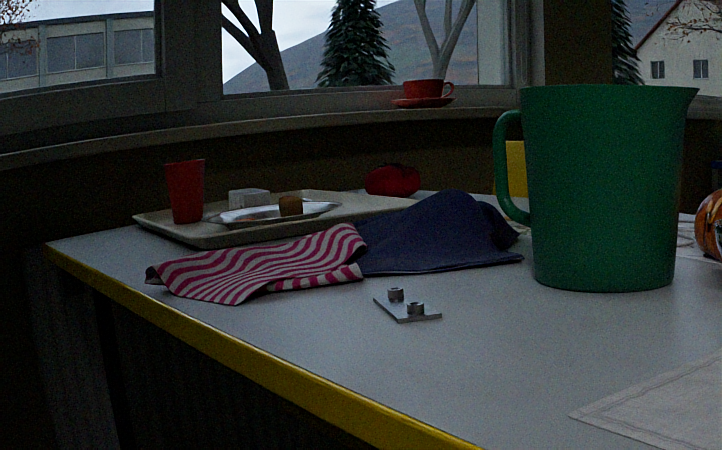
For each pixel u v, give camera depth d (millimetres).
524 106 557
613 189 536
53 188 1256
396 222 731
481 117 1800
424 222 714
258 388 1583
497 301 548
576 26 2138
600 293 566
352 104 1762
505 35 2071
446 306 538
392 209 962
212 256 652
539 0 2040
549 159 547
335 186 1720
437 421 337
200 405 1491
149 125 1422
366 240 723
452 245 707
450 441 322
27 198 1222
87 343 1293
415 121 1833
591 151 528
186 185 1088
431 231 707
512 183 1371
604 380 384
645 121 521
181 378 1449
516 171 1364
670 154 545
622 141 524
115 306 1322
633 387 371
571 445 310
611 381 383
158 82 1391
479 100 2030
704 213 687
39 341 1221
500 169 649
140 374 1387
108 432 1357
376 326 492
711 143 2743
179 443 1471
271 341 465
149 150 1384
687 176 2674
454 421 337
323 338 468
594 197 540
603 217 544
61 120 1263
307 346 453
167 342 1417
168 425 1451
